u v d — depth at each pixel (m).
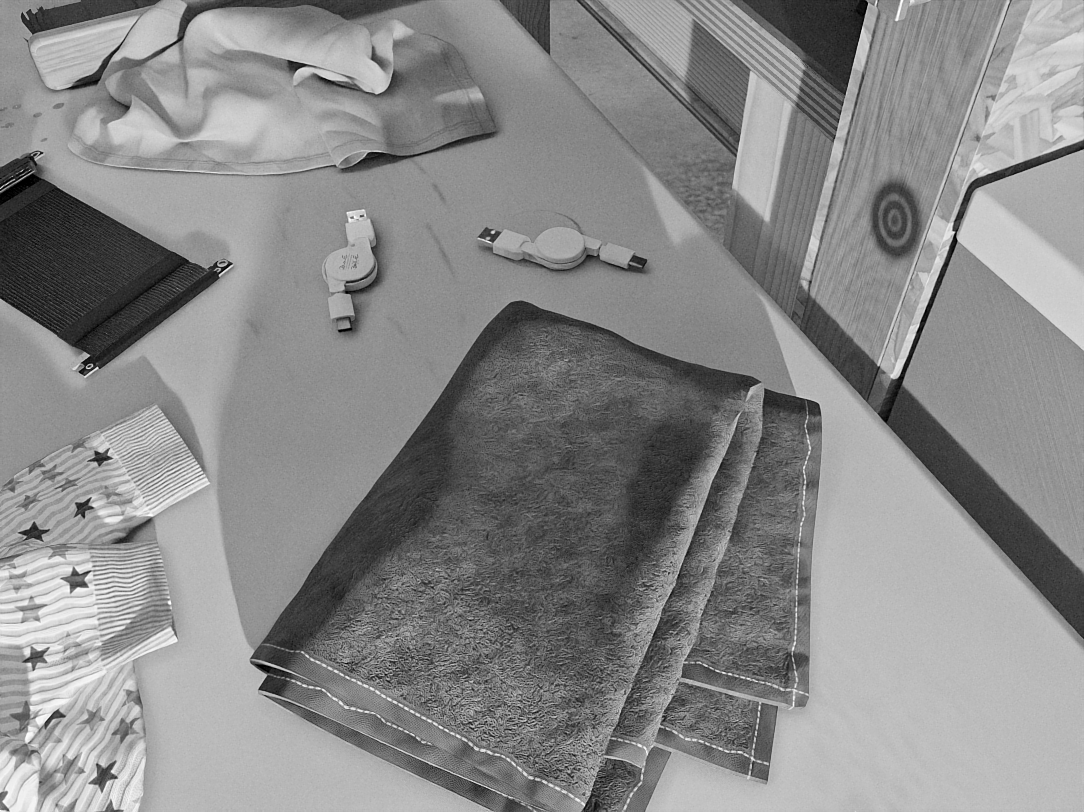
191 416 0.543
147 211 0.656
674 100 2.015
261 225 0.644
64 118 0.725
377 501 0.473
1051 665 0.442
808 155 0.613
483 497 0.464
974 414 0.527
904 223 0.518
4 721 0.418
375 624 0.426
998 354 0.496
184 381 0.560
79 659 0.440
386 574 0.436
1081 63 0.446
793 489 0.488
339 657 0.422
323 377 0.560
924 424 0.569
